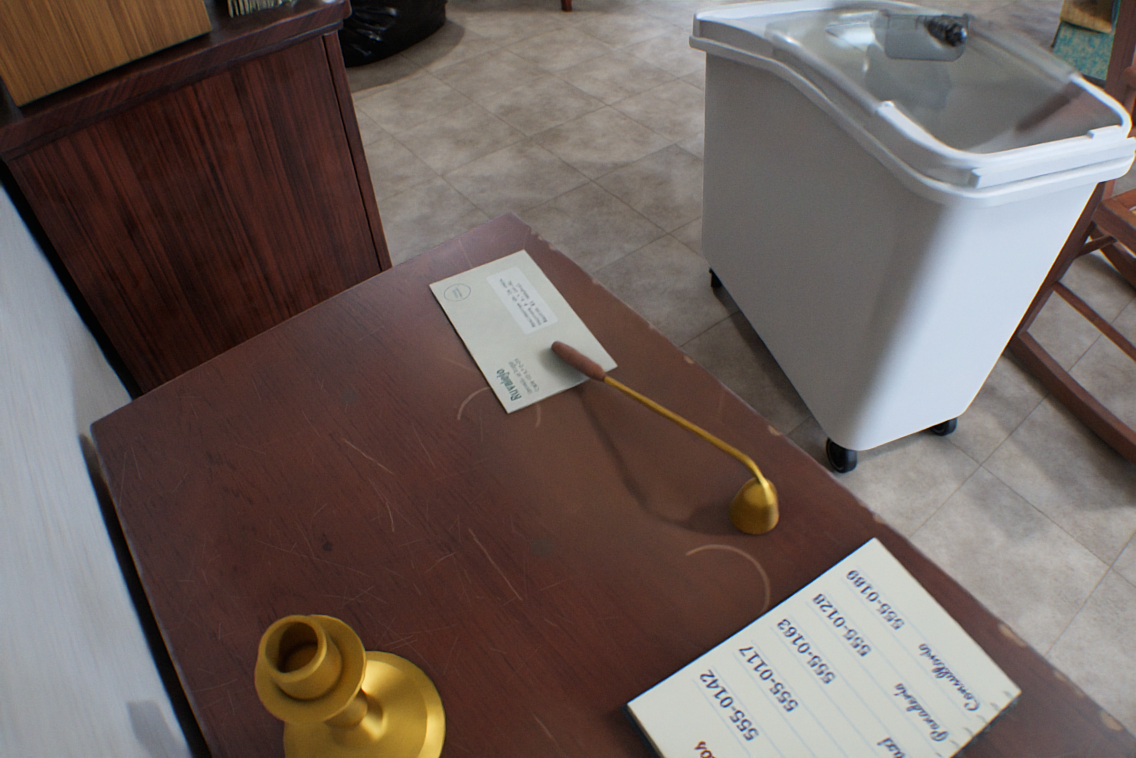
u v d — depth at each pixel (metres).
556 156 2.146
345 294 0.645
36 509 0.375
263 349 0.603
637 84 2.439
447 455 0.526
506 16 2.892
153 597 0.452
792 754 0.368
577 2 2.968
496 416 0.548
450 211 1.983
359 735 0.370
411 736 0.382
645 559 0.466
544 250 0.674
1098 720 0.373
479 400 0.559
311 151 0.948
